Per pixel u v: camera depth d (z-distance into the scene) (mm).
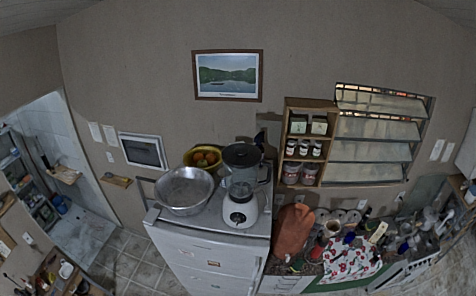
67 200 2549
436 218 895
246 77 1066
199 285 1109
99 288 1137
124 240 2084
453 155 911
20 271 548
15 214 747
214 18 960
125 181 1630
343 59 913
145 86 1221
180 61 1104
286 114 950
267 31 941
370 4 735
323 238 1057
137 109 1315
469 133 731
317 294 1388
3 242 508
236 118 1196
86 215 2351
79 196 2284
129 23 1045
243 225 764
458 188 795
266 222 808
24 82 926
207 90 1144
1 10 312
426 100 933
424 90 829
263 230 768
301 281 1177
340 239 1246
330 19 838
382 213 1324
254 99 1105
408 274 782
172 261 945
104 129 1483
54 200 2231
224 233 780
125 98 1296
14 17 484
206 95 1159
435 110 848
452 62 660
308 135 994
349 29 834
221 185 1031
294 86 1041
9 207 702
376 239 1071
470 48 526
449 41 612
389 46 803
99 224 2249
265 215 846
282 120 1130
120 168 1660
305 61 968
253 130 1209
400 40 764
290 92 1061
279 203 1377
